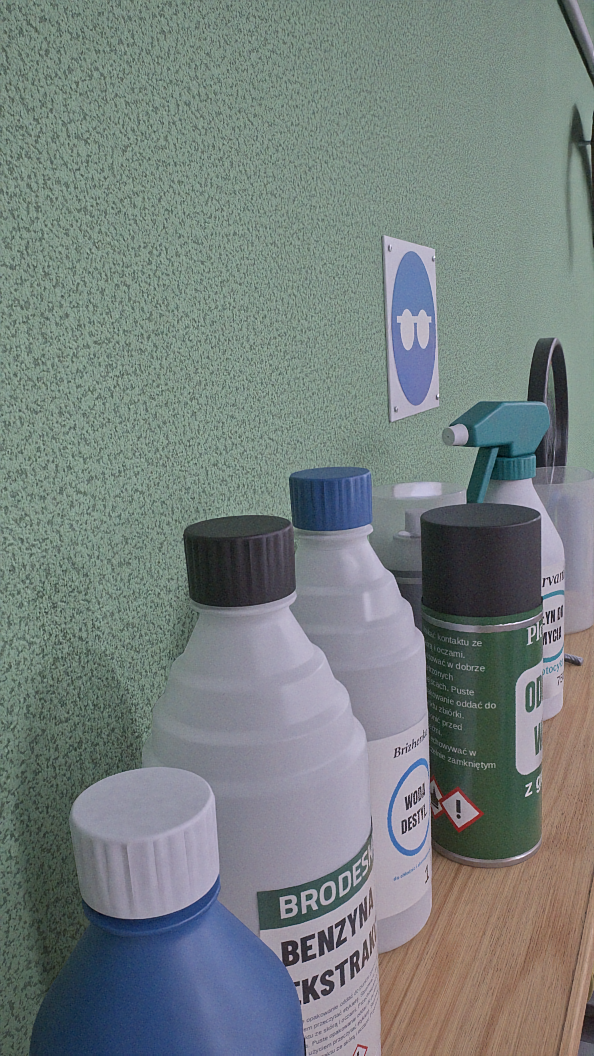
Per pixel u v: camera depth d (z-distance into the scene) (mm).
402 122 743
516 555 442
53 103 340
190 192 436
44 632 347
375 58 677
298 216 555
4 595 326
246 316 495
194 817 191
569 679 728
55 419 349
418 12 777
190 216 437
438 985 391
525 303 1310
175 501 433
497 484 636
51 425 347
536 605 457
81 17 354
